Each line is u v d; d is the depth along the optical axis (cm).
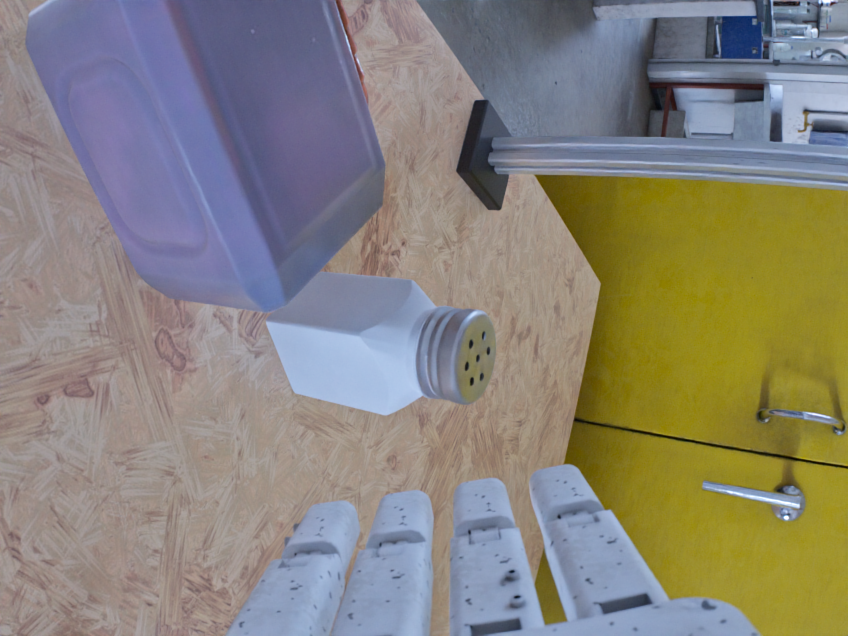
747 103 376.7
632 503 84.7
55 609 20.0
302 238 19.1
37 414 19.2
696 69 385.4
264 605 10.7
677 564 78.9
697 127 443.7
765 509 75.6
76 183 19.5
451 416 45.8
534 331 58.3
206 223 17.2
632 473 86.1
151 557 24.0
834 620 66.4
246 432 28.3
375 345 25.6
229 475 27.6
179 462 25.0
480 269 47.0
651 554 81.1
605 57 314.2
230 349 26.9
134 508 23.2
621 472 86.9
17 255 18.0
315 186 19.3
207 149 15.9
